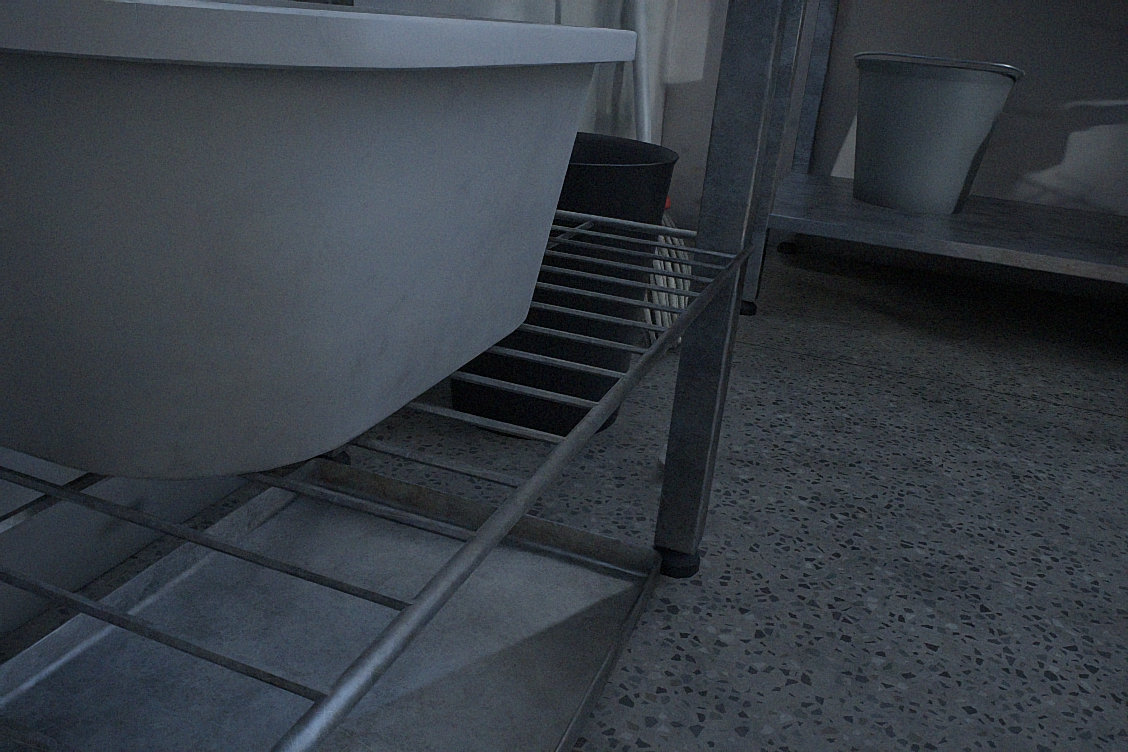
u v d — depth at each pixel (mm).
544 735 609
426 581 762
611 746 608
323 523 833
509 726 614
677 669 687
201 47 210
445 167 326
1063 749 638
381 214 295
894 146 1600
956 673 708
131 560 759
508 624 717
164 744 574
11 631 661
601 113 1671
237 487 880
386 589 747
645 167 927
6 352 282
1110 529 949
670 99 2077
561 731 613
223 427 289
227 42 212
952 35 1830
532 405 1018
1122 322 1730
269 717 603
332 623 700
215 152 241
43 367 278
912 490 997
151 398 278
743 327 1502
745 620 752
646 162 1093
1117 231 1624
